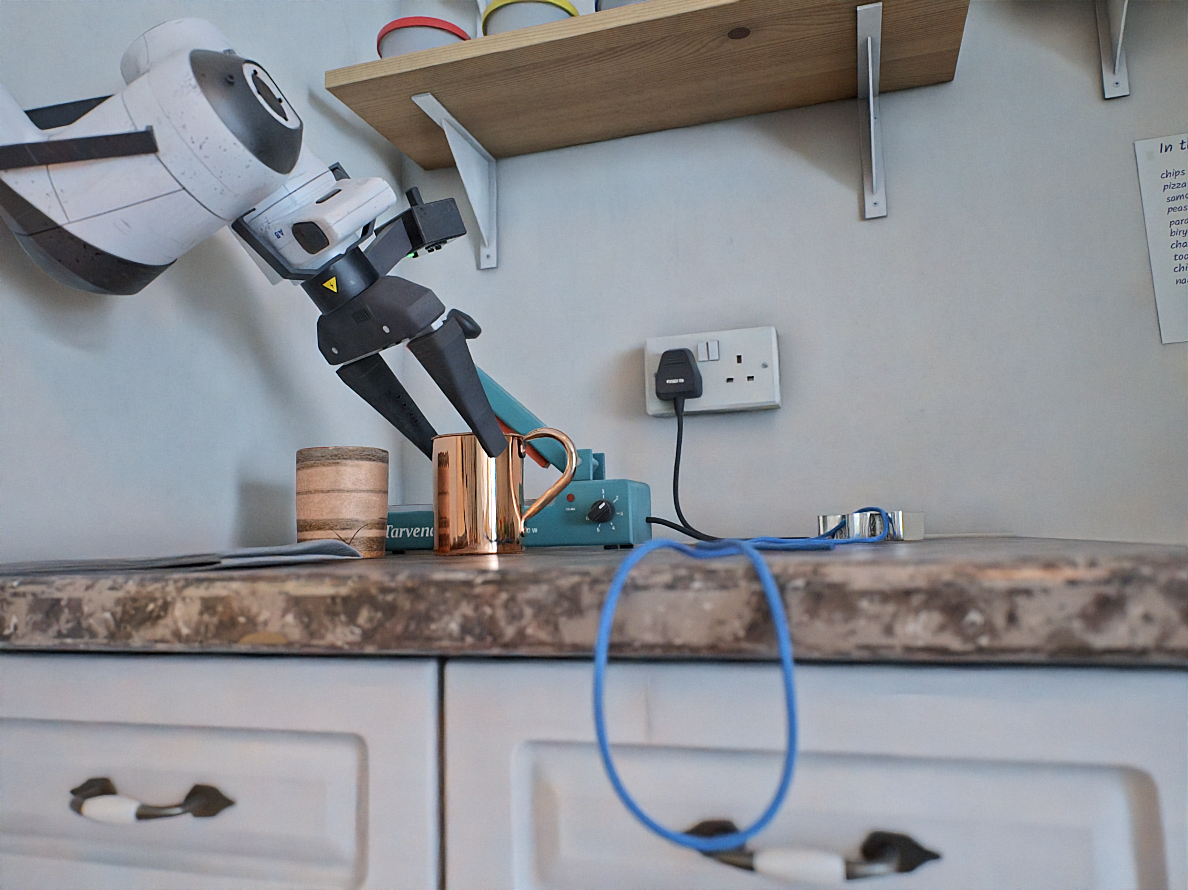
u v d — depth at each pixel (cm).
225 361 77.6
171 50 53.7
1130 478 83.1
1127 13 87.4
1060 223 87.3
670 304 98.7
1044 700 31.9
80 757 45.0
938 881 32.4
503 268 105.6
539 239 104.5
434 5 112.5
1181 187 84.3
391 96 91.1
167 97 49.7
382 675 40.1
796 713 31.2
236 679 42.4
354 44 102.1
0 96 49.6
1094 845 31.0
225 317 78.0
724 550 45.1
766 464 93.6
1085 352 85.4
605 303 101.1
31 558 58.3
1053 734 31.7
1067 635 30.4
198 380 74.3
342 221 58.2
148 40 56.1
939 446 88.5
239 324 79.7
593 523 79.8
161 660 44.0
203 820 42.3
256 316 82.1
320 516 67.1
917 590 32.0
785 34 81.9
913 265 91.1
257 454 81.0
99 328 64.8
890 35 82.6
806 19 79.6
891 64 87.8
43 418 59.8
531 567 37.4
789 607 33.3
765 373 90.9
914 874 32.6
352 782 40.5
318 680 41.1
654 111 96.0
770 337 91.1
